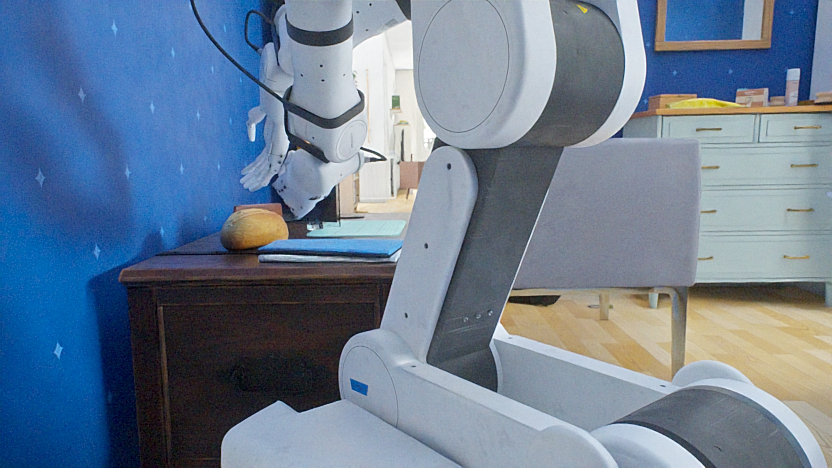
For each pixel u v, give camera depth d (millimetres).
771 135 2498
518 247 709
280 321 1034
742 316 2494
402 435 670
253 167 1140
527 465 511
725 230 2560
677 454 455
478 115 553
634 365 1939
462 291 687
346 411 734
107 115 1080
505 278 727
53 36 926
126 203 1144
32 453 865
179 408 1057
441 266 668
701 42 2852
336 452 634
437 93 595
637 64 612
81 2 1005
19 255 840
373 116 8315
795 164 2515
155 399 1052
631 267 1738
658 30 2845
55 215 923
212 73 1636
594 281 1745
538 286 1744
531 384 757
